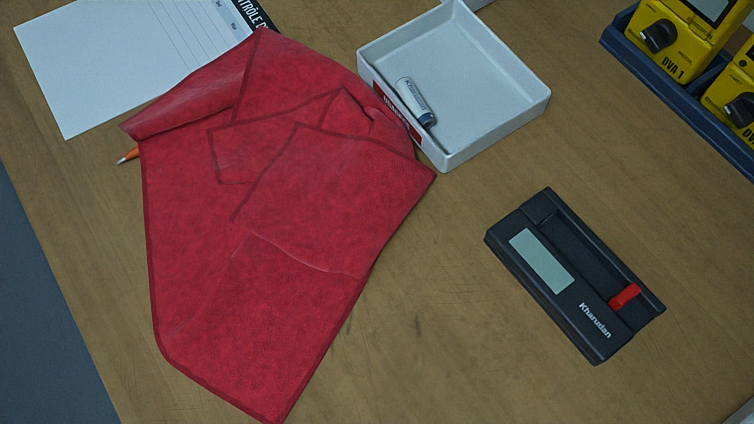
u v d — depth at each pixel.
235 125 0.475
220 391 0.390
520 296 0.418
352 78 0.484
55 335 1.323
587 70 0.503
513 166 0.464
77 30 0.531
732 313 0.410
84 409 1.253
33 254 1.409
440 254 0.433
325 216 0.422
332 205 0.424
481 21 0.492
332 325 0.408
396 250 0.435
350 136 0.448
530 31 0.522
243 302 0.411
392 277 0.426
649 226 0.439
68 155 0.476
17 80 0.510
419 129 0.448
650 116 0.481
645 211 0.445
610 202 0.449
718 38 0.425
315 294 0.418
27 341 1.319
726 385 0.389
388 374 0.396
